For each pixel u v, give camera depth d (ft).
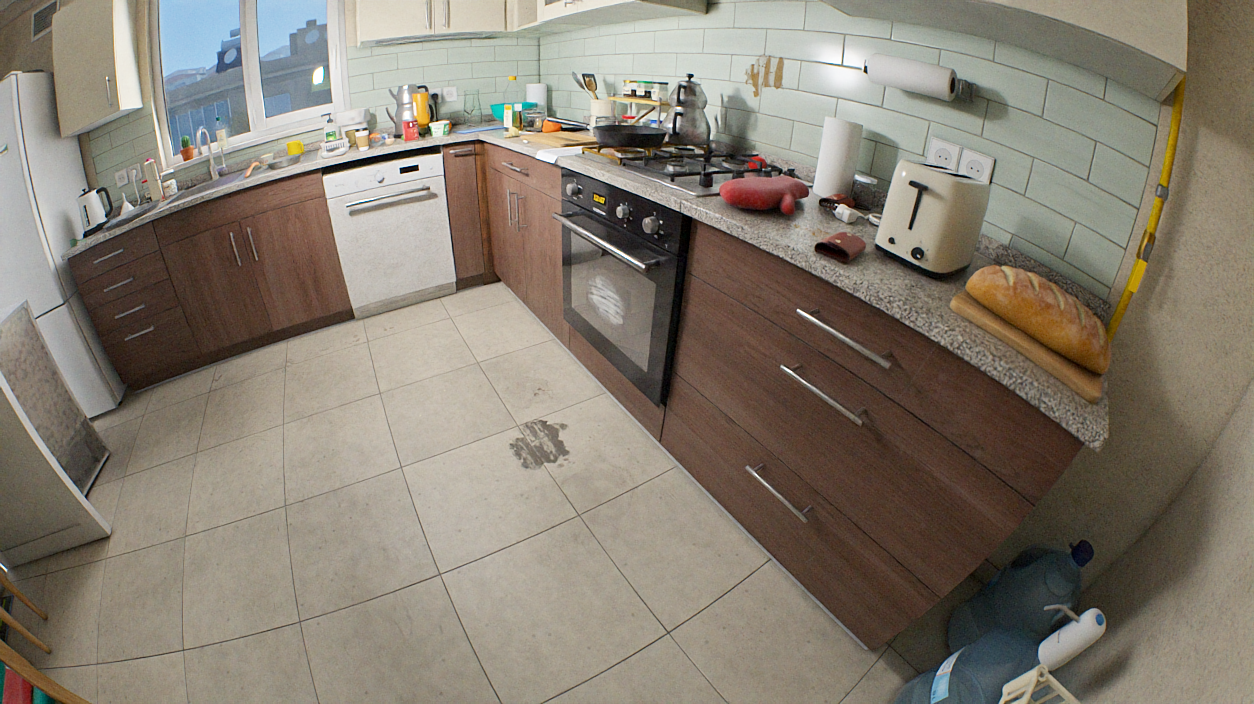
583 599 3.435
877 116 3.223
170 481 3.783
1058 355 1.410
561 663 2.925
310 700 2.281
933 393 1.917
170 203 4.554
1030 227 2.323
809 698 2.538
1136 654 0.759
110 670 1.576
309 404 5.310
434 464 4.652
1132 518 1.628
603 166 4.023
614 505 4.316
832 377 2.511
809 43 3.485
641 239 3.698
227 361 5.995
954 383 1.795
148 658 1.935
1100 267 1.841
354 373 5.942
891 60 2.573
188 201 4.351
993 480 1.642
